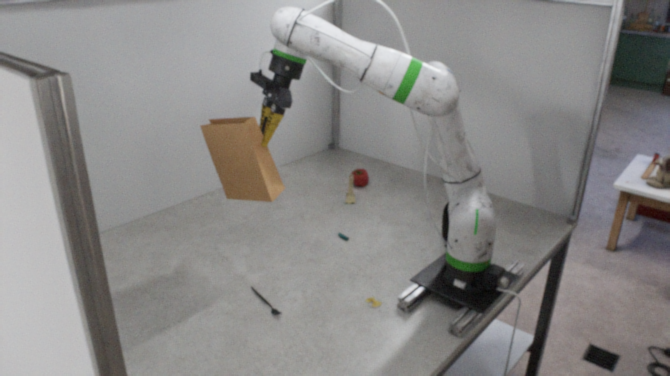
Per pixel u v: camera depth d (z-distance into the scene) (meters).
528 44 2.015
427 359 1.352
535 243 1.917
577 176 2.042
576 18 1.871
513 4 2.006
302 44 1.368
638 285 3.170
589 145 1.954
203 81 2.096
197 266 1.739
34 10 1.551
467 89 2.245
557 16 1.913
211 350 1.368
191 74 2.044
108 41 1.755
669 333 2.750
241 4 2.131
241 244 1.877
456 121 1.579
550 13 1.926
